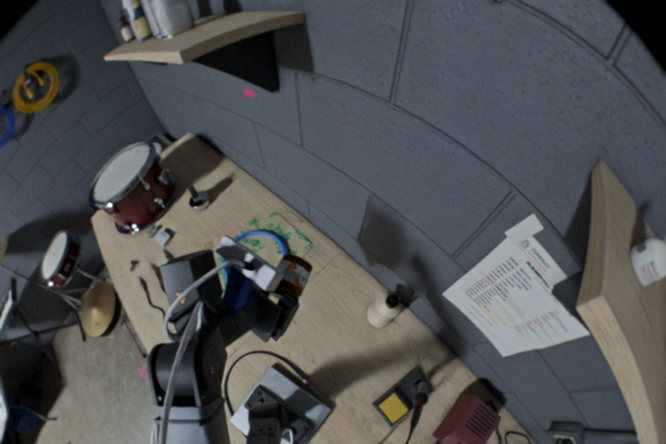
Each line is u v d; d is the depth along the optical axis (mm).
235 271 287
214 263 276
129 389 1486
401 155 333
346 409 632
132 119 1144
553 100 109
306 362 672
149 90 936
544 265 253
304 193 680
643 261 59
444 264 448
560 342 294
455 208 330
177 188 879
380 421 620
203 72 483
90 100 768
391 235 521
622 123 59
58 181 953
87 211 1333
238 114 571
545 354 345
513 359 445
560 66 76
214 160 918
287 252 767
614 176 96
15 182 622
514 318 368
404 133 295
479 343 526
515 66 113
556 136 135
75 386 1465
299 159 557
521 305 336
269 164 695
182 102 766
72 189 1100
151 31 244
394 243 535
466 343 577
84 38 378
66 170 962
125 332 1621
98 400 1443
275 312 341
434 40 149
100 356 1558
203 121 784
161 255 784
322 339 690
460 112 207
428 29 140
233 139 731
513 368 463
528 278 292
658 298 62
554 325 290
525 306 329
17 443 1140
